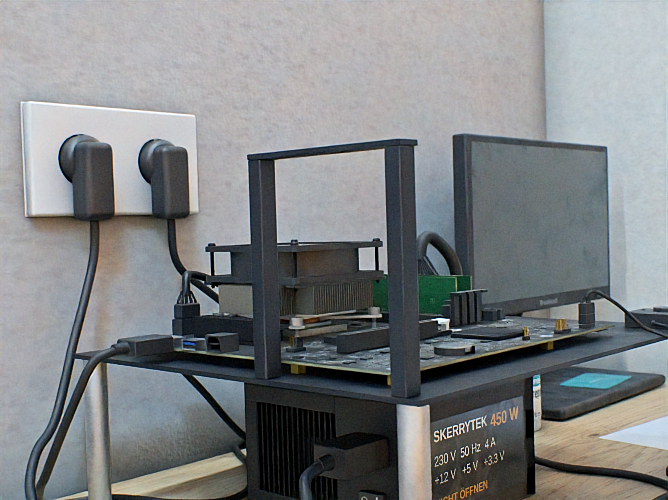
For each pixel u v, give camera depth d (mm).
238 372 535
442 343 572
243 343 593
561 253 1041
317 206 904
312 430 657
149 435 758
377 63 971
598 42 1174
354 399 583
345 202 935
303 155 486
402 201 437
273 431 635
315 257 613
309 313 606
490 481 614
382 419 568
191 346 586
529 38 1197
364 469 547
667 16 1113
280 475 633
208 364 569
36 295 683
